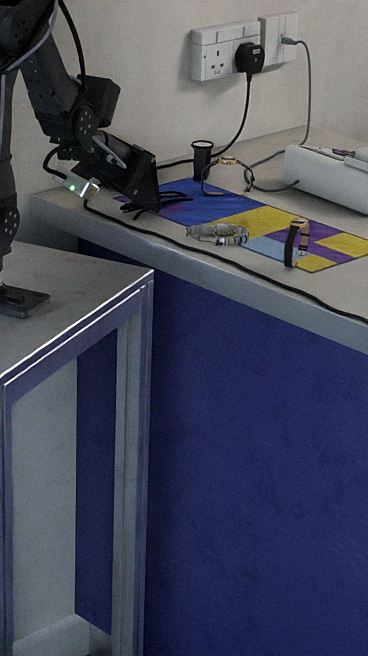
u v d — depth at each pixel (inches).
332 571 99.71
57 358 86.90
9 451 83.90
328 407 96.39
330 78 123.41
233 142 115.07
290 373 97.99
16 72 87.06
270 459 101.20
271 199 106.01
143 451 99.86
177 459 107.76
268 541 103.27
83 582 119.14
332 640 101.28
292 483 100.31
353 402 94.81
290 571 102.48
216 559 107.46
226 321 100.92
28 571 116.47
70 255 97.37
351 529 97.59
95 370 111.73
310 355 96.38
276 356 98.49
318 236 99.66
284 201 105.73
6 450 83.58
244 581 105.96
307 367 96.82
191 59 111.90
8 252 89.50
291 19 116.96
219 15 112.90
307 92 122.02
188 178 109.30
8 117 87.48
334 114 125.06
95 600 118.62
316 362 96.17
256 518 103.55
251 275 93.36
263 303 92.27
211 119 115.53
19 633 117.81
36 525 115.60
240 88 116.68
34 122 104.01
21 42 85.90
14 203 89.75
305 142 118.17
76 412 114.55
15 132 103.16
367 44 125.29
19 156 104.00
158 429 108.41
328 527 98.98
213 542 107.24
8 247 89.39
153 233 98.84
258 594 105.28
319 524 99.49
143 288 94.91
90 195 97.45
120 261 106.86
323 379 96.11
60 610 120.21
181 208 103.58
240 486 103.88
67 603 120.52
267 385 99.71
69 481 116.62
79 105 94.16
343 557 98.69
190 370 104.55
